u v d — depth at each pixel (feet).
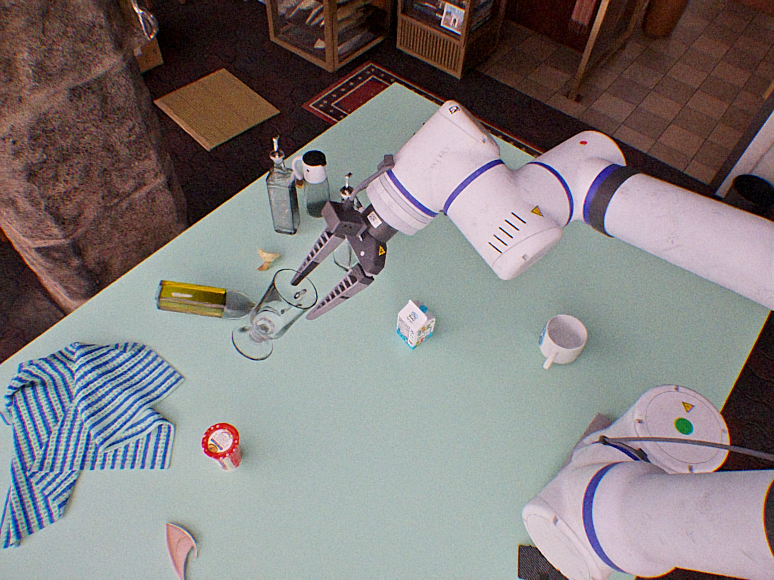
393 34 11.259
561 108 10.161
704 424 3.075
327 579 3.450
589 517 2.644
